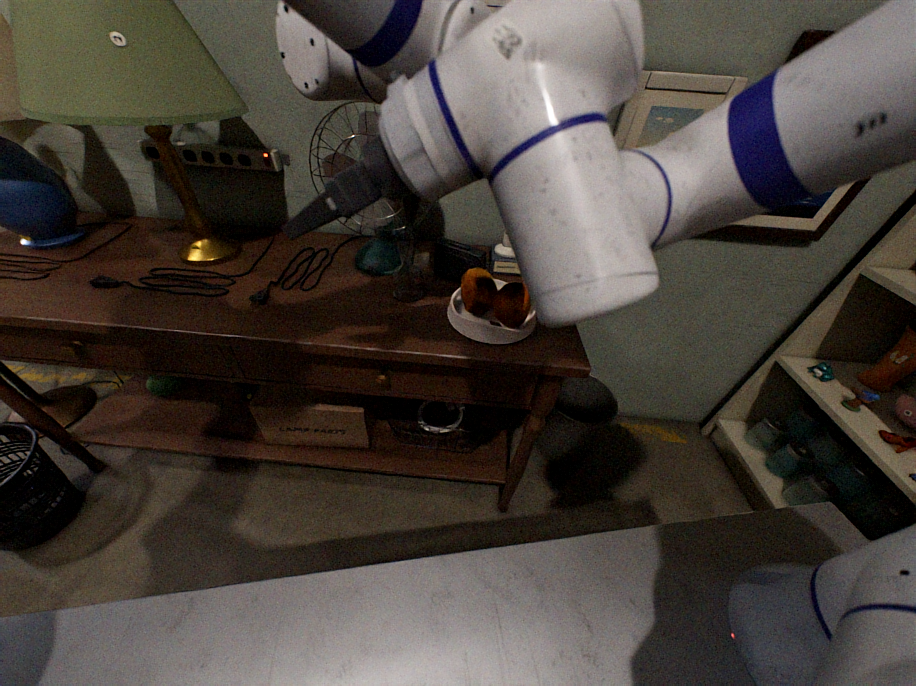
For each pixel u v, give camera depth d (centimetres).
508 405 80.8
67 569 99.6
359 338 68.7
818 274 103.6
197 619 40.2
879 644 24.5
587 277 24.6
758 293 109.2
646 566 46.9
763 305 111.9
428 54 31.9
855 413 98.2
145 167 97.9
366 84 40.3
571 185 23.9
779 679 36.3
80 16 52.9
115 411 118.9
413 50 30.9
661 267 105.9
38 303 71.6
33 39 53.4
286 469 126.0
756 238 97.9
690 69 75.1
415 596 43.0
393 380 78.1
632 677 38.4
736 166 25.8
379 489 122.2
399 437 116.7
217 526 110.2
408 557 106.5
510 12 23.7
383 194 32.8
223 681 36.5
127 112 57.4
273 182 97.9
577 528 115.8
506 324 69.5
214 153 90.5
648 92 76.2
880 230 94.1
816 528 52.2
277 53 78.7
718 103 76.5
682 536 50.2
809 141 22.5
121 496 115.7
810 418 122.0
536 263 26.7
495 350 68.2
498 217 99.5
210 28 76.7
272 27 75.8
